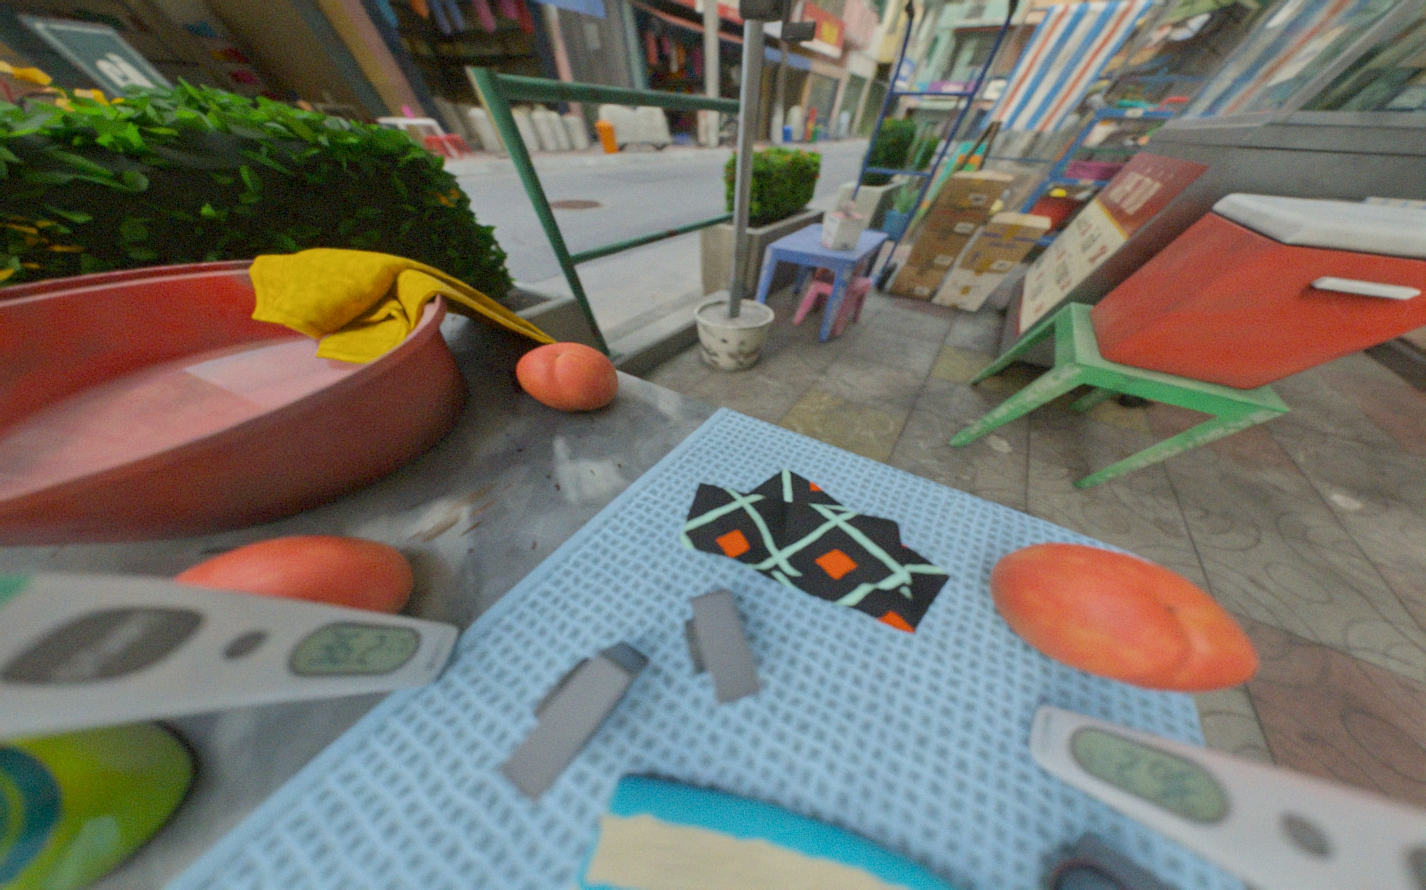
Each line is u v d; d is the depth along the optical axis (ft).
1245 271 1.669
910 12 3.645
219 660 0.324
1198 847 0.306
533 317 2.547
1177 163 2.836
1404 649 2.131
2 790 0.344
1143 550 2.581
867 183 8.475
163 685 0.293
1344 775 1.695
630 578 0.643
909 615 0.555
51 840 0.341
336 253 0.855
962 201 4.797
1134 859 0.413
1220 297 1.773
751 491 0.799
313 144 1.496
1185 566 2.496
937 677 0.543
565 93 2.047
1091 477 2.883
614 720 0.492
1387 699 1.935
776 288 6.170
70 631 0.269
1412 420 3.937
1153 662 0.404
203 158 1.297
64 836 0.346
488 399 1.035
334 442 0.623
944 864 0.405
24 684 0.246
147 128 1.193
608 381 0.904
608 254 2.966
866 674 0.543
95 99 1.236
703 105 2.886
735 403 3.750
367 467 0.725
